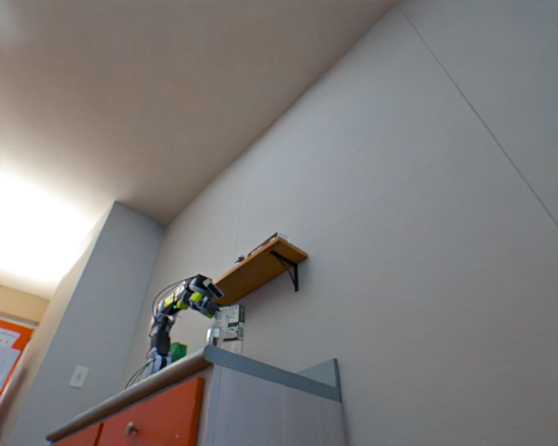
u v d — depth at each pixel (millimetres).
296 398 852
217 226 2182
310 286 1277
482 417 707
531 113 945
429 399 797
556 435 615
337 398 953
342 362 1018
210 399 696
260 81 2111
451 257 920
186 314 1924
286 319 1289
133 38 1926
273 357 1245
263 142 2271
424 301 918
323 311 1170
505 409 685
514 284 778
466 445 705
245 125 2329
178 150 2471
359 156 1428
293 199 1655
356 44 1935
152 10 1827
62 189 2729
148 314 2350
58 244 3220
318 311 1187
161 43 1947
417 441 774
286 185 1770
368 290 1072
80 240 3181
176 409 731
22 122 2298
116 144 2430
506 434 666
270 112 2262
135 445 787
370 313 1026
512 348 724
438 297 895
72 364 2037
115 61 2016
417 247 1013
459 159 1050
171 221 2973
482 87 1116
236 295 1562
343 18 1863
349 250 1215
